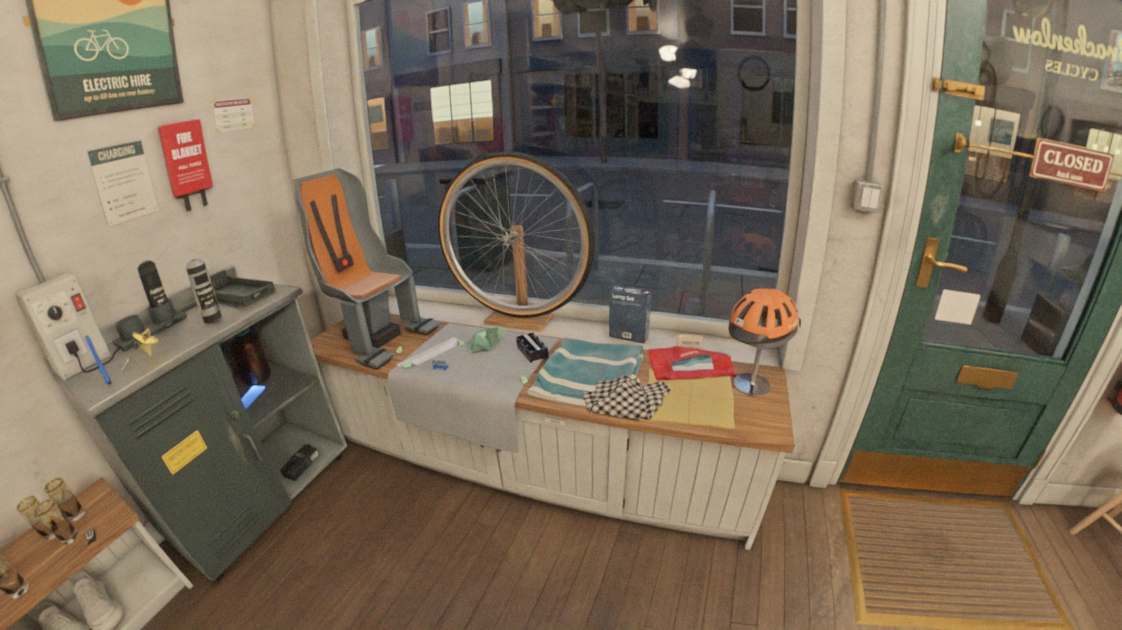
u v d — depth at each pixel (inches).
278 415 77.64
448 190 67.92
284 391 63.39
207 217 59.41
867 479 61.79
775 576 51.12
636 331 66.61
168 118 49.15
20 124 30.60
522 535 60.88
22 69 29.23
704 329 68.42
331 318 86.94
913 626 40.00
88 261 41.73
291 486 63.68
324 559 54.79
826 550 53.40
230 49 55.76
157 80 45.53
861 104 41.76
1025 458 49.86
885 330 51.72
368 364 61.86
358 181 66.37
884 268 48.09
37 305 32.74
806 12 44.21
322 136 67.38
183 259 56.30
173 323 50.04
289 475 64.19
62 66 33.08
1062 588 37.65
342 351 67.27
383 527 61.27
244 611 44.98
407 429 66.96
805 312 54.33
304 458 67.19
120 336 43.80
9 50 27.39
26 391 34.79
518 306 73.53
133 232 47.56
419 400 59.97
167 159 49.67
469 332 71.73
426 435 65.98
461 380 58.94
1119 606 32.56
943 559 47.23
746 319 48.59
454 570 55.03
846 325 53.53
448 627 47.02
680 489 54.53
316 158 70.60
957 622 38.58
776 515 60.67
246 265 68.52
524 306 73.17
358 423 72.56
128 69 41.09
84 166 39.08
